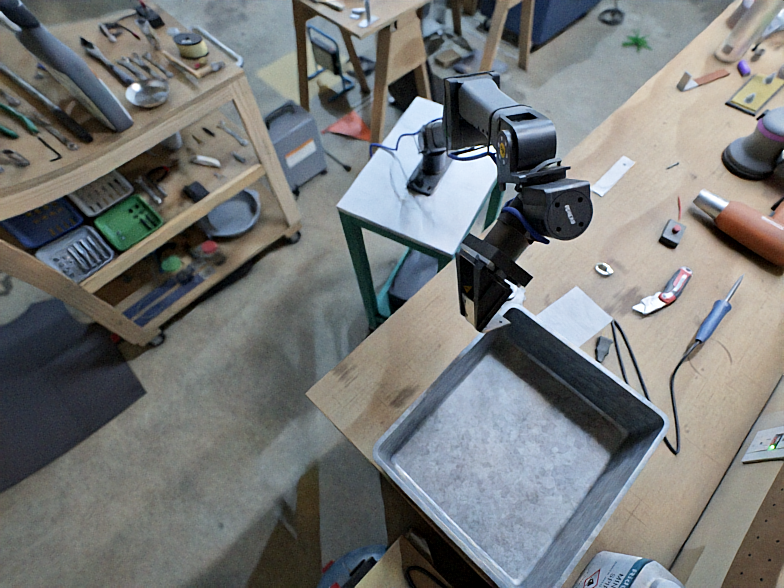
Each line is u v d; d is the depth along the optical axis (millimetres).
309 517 1484
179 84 1198
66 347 1735
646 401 650
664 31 2777
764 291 874
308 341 1772
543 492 694
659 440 625
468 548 564
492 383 772
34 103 1137
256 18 2763
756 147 966
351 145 2266
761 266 901
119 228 1397
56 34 1252
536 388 768
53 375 1683
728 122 1097
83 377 1681
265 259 1944
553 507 684
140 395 1653
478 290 552
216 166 1525
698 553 626
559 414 748
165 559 1416
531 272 884
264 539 1450
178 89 1189
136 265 1733
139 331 1576
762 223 864
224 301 1847
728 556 573
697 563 612
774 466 628
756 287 878
